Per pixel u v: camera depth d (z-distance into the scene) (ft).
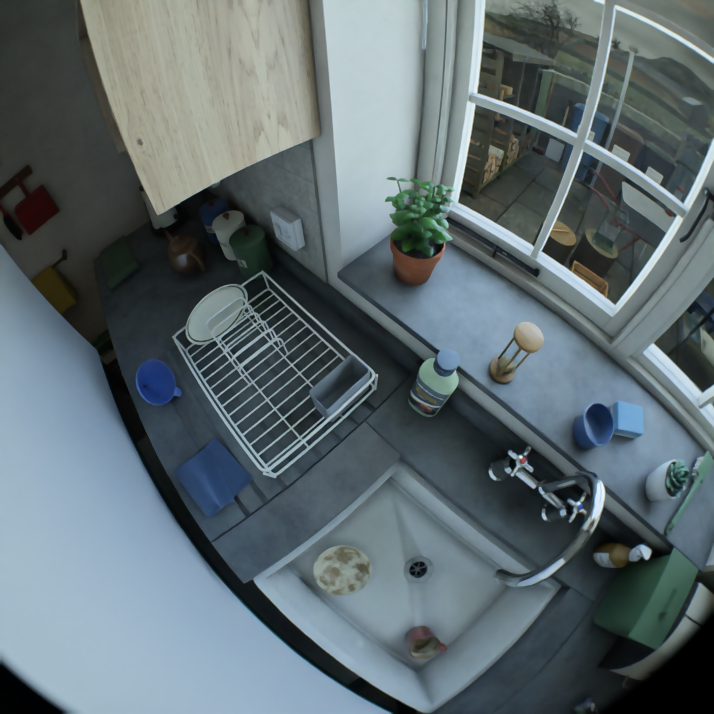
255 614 1.331
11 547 0.339
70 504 0.869
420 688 0.821
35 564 0.386
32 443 0.897
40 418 1.102
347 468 1.869
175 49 0.786
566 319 1.842
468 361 1.746
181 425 2.092
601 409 1.299
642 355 1.394
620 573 0.836
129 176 4.457
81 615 0.364
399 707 0.766
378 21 1.162
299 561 2.036
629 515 0.982
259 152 1.373
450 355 1.559
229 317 2.323
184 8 0.684
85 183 3.860
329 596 1.794
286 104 1.297
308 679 0.809
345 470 1.861
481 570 1.783
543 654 0.630
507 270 2.104
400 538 2.128
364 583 1.755
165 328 2.704
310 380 2.330
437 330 1.906
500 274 2.168
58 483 0.897
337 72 1.251
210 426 2.105
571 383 1.543
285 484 1.831
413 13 1.237
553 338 1.769
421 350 2.108
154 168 1.048
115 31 0.576
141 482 1.770
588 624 0.659
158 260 3.359
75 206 3.920
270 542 1.543
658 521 0.740
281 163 2.032
